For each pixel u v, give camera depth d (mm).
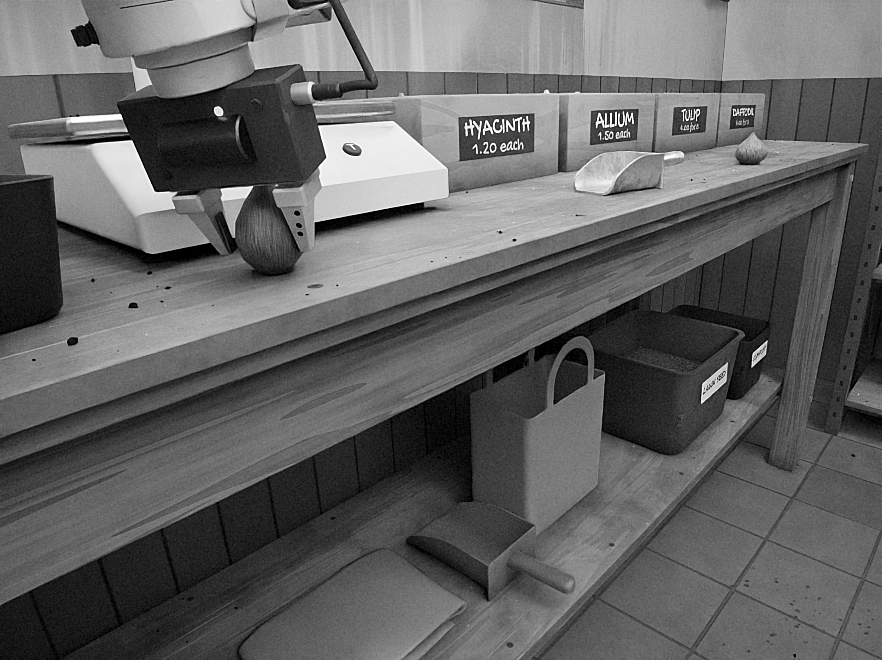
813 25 1793
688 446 1265
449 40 1115
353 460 1178
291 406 378
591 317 626
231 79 300
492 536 1007
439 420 1340
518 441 950
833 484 1495
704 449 1251
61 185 507
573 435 1033
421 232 493
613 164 709
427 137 660
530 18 1262
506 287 510
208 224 366
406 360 443
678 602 1167
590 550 983
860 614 1105
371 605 858
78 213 490
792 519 1380
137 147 332
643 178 667
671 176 794
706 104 1161
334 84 300
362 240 472
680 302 2185
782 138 1950
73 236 549
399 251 432
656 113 1035
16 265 289
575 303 597
